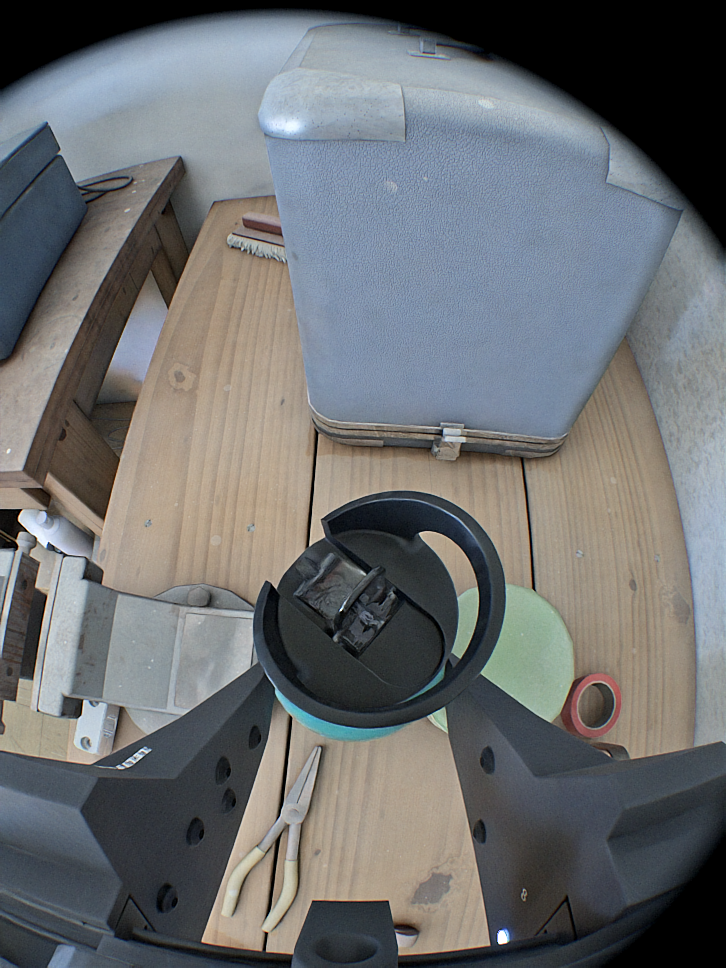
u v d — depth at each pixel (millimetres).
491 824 75
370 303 251
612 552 354
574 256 181
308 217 199
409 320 259
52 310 414
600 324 220
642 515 359
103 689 270
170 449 447
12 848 54
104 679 272
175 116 461
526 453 372
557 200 152
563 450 393
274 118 148
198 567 402
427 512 105
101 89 394
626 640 326
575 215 156
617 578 345
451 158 149
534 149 130
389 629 117
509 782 70
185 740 82
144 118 459
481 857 78
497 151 138
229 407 454
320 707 87
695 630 318
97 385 513
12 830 52
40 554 1075
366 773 327
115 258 432
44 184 368
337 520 118
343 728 160
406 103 129
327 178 173
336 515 116
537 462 393
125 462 449
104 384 1142
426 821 307
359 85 130
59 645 258
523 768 65
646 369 404
